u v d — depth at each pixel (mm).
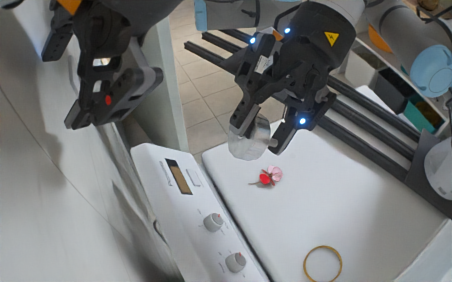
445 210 385
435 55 208
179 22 2484
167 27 709
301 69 269
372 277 353
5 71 127
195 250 320
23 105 148
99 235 219
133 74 146
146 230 596
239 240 399
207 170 507
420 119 1415
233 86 1892
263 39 248
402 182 457
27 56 178
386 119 552
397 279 1046
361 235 401
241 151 286
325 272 367
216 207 426
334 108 571
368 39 1687
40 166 149
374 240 393
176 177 410
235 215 442
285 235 410
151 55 834
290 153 507
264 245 401
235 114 283
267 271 388
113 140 713
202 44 2225
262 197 453
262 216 431
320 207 438
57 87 263
